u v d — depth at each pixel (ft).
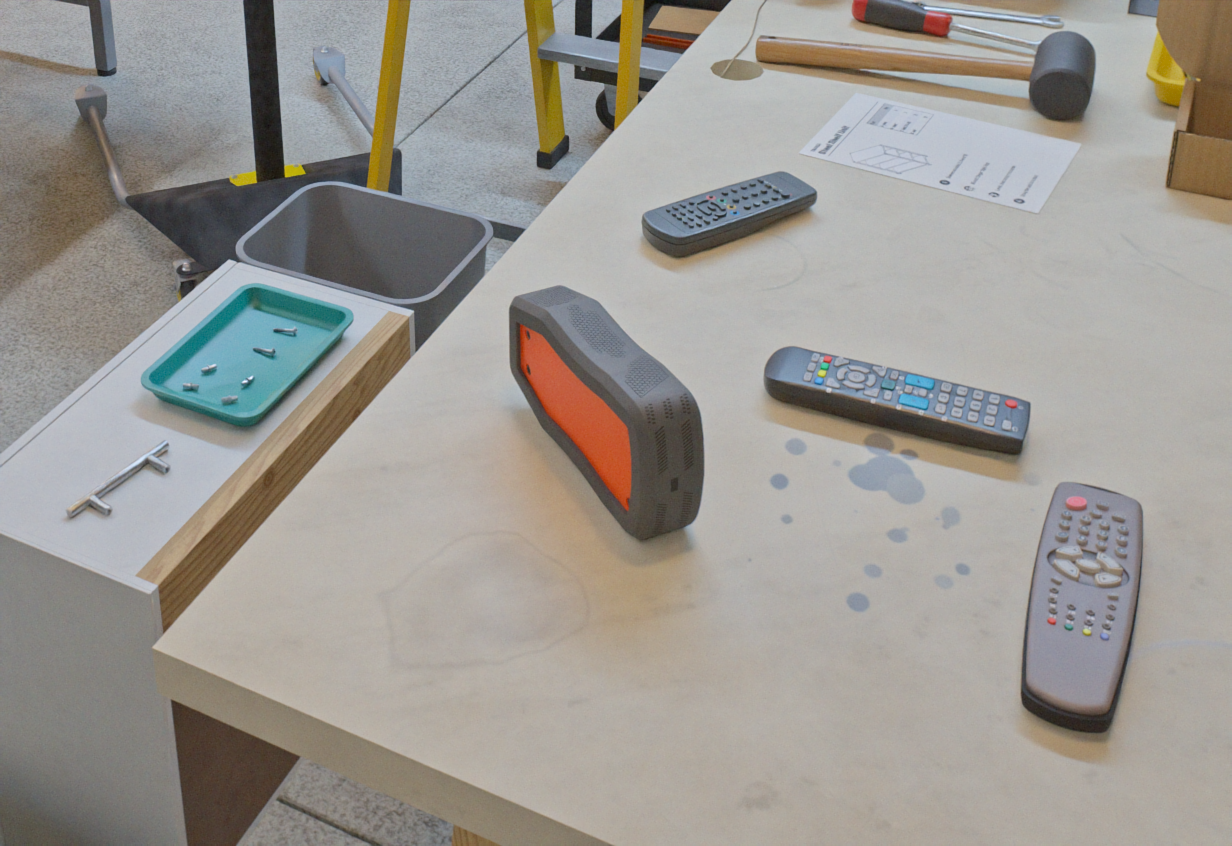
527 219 9.534
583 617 3.128
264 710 2.995
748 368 3.851
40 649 5.064
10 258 9.366
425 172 10.123
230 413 5.324
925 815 2.683
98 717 5.036
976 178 4.645
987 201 4.527
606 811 2.716
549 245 4.407
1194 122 4.811
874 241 4.357
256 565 3.298
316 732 2.941
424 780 2.837
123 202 9.447
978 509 3.364
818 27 5.690
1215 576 3.159
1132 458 3.493
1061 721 2.816
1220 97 4.748
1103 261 4.219
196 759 5.250
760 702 2.917
